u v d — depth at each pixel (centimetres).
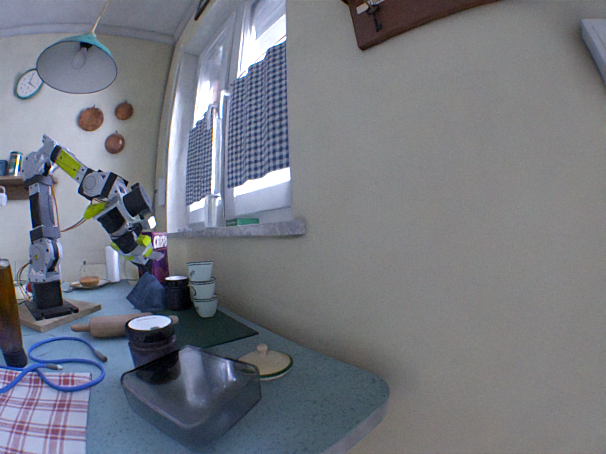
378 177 32.1
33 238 36.3
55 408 12.4
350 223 35.8
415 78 26.7
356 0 29.9
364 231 34.0
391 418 29.2
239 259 60.8
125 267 83.9
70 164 40.7
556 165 15.5
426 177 27.1
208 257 77.0
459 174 24.0
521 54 15.8
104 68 63.1
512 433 15.5
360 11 29.9
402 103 28.6
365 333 33.7
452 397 23.0
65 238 114.6
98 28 109.9
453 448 20.9
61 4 64.3
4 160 71.6
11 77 65.8
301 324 44.1
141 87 148.4
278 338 43.0
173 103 129.3
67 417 12.2
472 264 23.1
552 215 16.2
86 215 42.1
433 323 26.2
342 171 36.6
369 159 33.0
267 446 16.6
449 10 20.1
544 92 15.0
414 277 28.4
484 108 20.8
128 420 16.5
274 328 50.6
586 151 12.4
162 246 79.9
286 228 44.4
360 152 34.0
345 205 36.4
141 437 14.6
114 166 139.5
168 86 153.2
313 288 41.6
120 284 85.9
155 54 152.4
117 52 129.4
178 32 150.4
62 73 53.0
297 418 20.9
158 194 128.0
